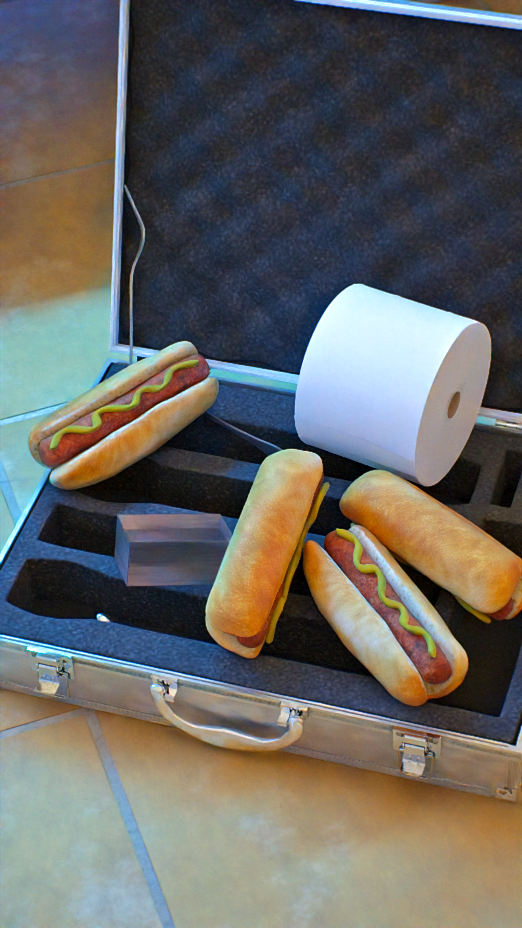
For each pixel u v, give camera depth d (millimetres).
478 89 1463
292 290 1570
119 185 1563
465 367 1465
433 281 1525
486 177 1484
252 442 1530
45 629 1416
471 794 1368
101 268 1792
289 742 1369
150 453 1522
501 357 1534
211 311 1595
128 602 1462
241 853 1341
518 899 1307
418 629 1339
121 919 1309
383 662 1338
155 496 1563
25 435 1641
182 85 1530
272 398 1577
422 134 1489
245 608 1349
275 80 1503
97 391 1510
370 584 1376
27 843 1355
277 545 1373
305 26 1484
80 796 1380
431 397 1420
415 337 1431
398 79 1476
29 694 1445
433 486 1553
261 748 1385
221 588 1360
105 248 1813
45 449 1487
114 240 1581
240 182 1541
